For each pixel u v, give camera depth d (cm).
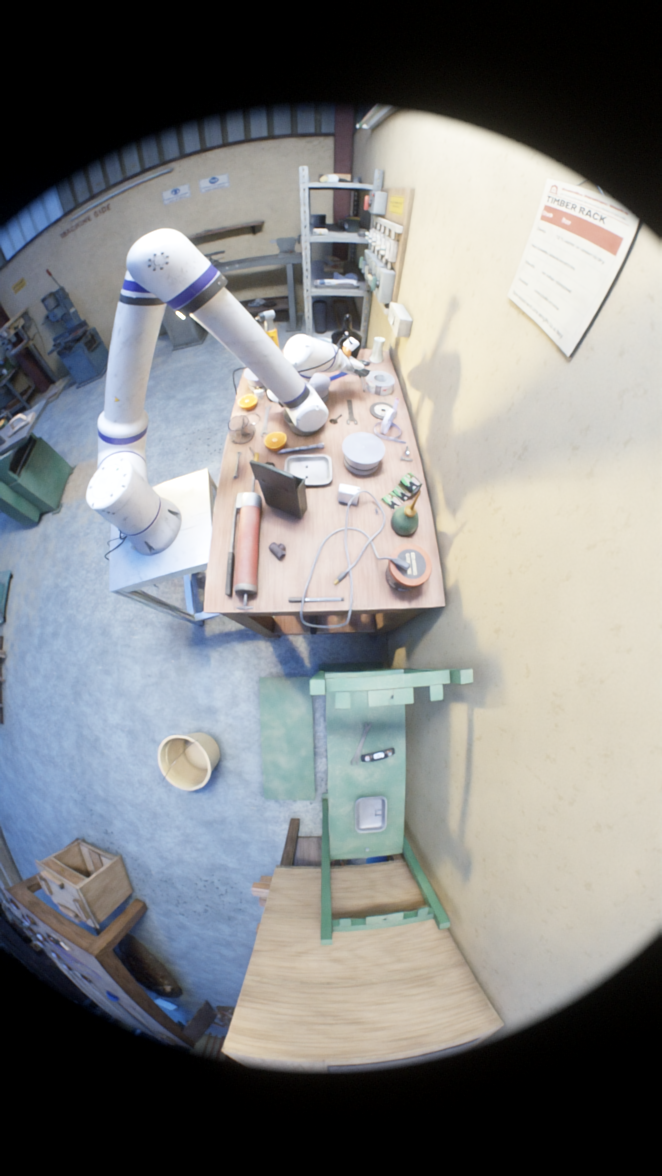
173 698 146.2
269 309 210.0
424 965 26.3
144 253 18.1
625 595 21.2
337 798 86.5
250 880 115.4
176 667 150.9
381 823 83.0
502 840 36.0
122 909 93.2
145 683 147.9
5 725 130.2
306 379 73.2
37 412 106.3
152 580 83.8
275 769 134.7
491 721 50.2
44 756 128.2
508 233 16.4
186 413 202.3
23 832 99.9
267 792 131.0
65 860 82.7
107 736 137.6
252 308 212.4
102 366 229.9
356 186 43.8
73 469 189.9
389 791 87.0
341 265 128.1
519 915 20.6
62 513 179.9
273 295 228.2
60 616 157.3
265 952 34.9
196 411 202.4
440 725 77.0
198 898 107.5
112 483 58.8
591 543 26.6
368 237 69.4
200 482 90.8
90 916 51.9
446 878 52.3
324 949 37.6
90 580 164.3
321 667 151.4
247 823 127.5
